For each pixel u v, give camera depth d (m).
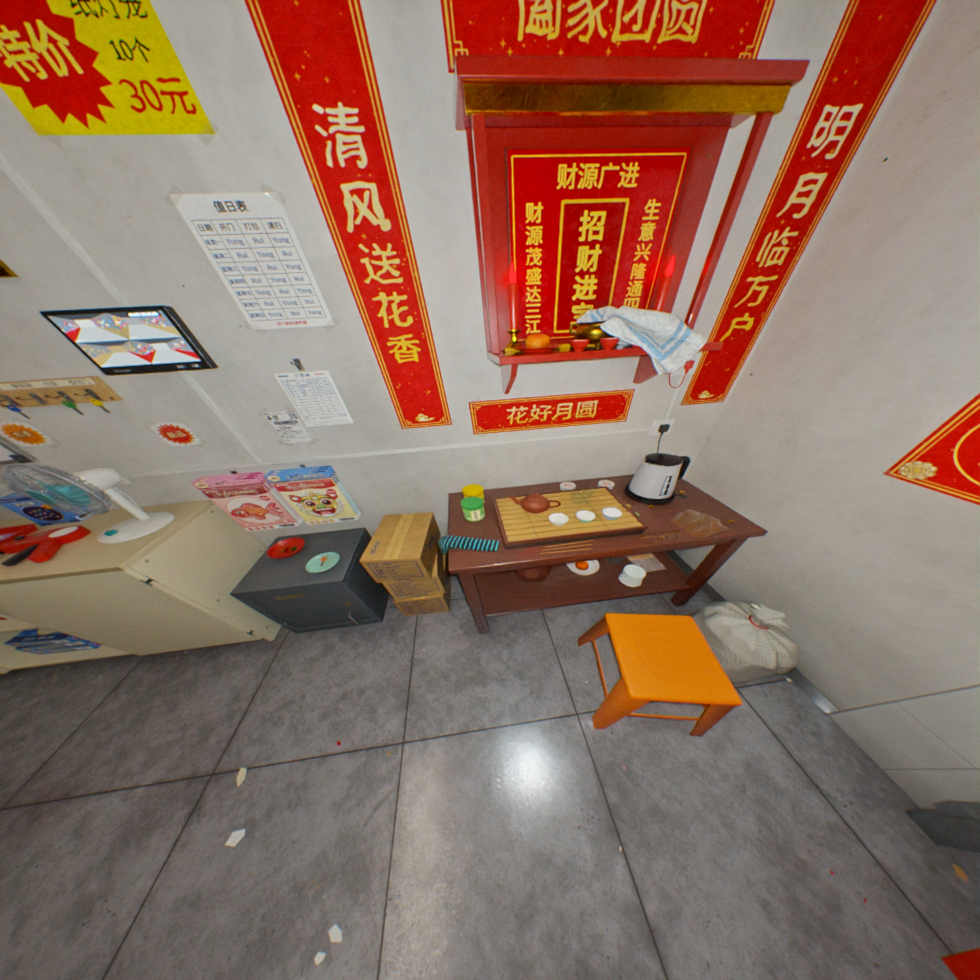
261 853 0.752
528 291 0.746
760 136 0.536
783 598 1.019
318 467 1.049
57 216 0.574
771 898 0.655
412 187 0.607
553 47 0.509
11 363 0.734
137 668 1.211
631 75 0.461
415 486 1.204
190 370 0.796
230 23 0.458
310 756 0.923
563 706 1.007
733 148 0.626
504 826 0.771
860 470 0.755
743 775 0.832
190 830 0.795
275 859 0.742
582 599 1.187
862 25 0.534
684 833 0.744
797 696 0.996
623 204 0.651
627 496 1.116
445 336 0.816
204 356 0.719
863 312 0.698
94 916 0.681
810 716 0.945
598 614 1.320
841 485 0.800
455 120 0.535
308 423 0.928
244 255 0.647
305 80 0.501
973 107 0.517
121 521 1.004
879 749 0.823
